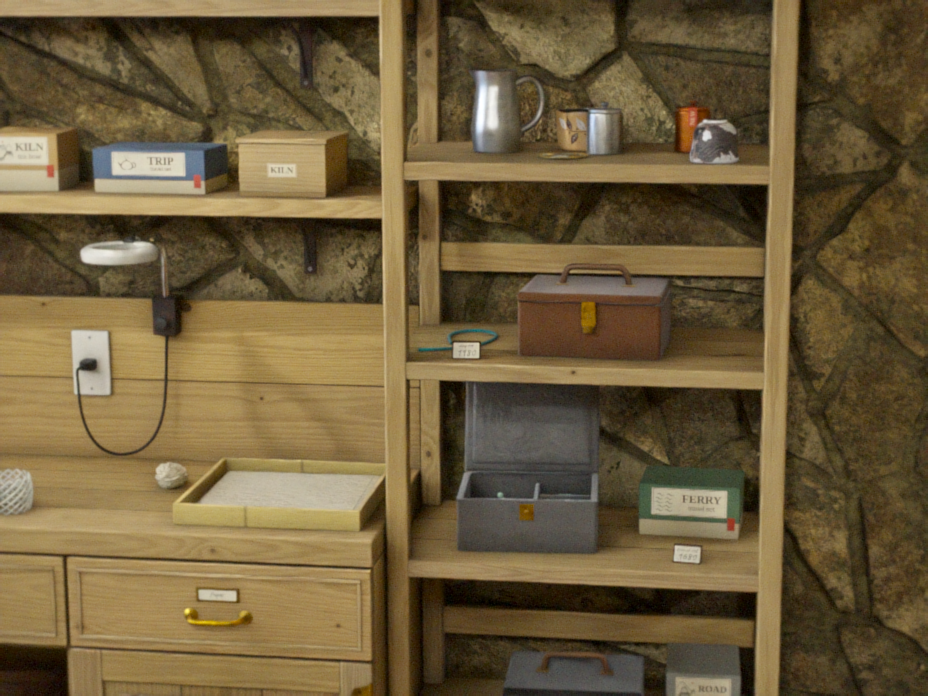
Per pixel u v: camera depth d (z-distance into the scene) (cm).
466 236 334.0
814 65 321.7
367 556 298.9
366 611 300.8
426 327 330.4
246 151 317.5
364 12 306.4
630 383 296.3
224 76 335.2
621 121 304.1
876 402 330.0
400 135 293.8
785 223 287.5
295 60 333.8
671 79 324.1
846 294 327.8
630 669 323.6
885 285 324.1
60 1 313.8
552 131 328.9
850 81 319.2
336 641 302.6
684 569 302.7
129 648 308.4
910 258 322.6
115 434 348.7
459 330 324.8
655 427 336.1
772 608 299.8
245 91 334.9
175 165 321.9
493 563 306.1
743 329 327.2
